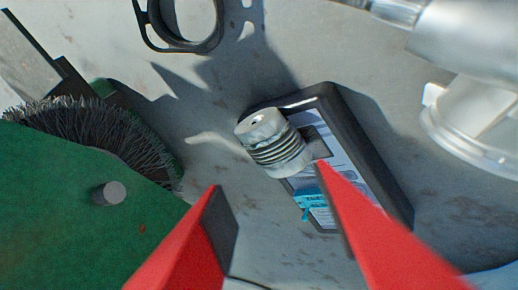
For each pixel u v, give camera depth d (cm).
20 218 15.5
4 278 14.3
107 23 28.1
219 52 24.0
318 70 20.9
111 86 31.9
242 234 37.1
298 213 30.1
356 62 19.4
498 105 12.6
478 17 10.5
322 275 33.9
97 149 20.8
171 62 27.0
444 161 20.3
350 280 32.0
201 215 10.3
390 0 12.9
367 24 17.9
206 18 22.8
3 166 15.7
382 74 19.1
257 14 20.8
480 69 11.2
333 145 21.0
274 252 36.0
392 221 6.2
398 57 18.1
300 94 21.2
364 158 20.5
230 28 22.4
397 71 18.6
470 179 20.1
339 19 18.5
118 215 18.6
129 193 19.5
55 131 19.9
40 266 15.4
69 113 20.6
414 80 18.4
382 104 20.1
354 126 20.8
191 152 32.9
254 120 21.5
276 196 30.3
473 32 10.7
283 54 21.5
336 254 30.8
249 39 22.1
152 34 26.2
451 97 14.6
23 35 18.0
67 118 20.6
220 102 26.9
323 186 9.2
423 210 23.1
